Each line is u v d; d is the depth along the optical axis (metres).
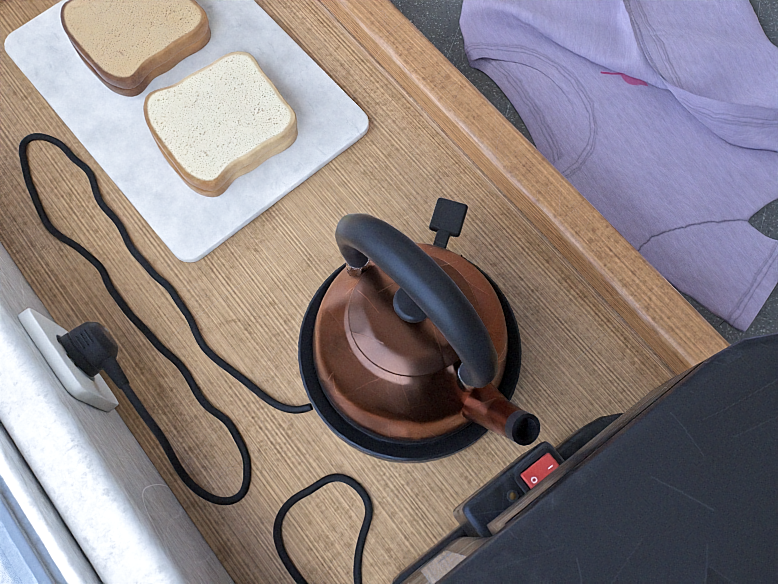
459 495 0.547
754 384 0.293
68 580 0.408
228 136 0.608
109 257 0.611
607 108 0.709
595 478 0.281
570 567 0.271
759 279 0.652
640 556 0.272
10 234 0.618
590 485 0.280
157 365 0.581
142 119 0.643
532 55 0.729
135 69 0.630
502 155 0.592
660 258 0.659
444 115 0.613
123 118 0.643
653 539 0.274
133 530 0.430
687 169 0.687
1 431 0.450
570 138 0.700
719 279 0.652
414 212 0.622
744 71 0.709
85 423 0.466
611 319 0.591
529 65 0.725
